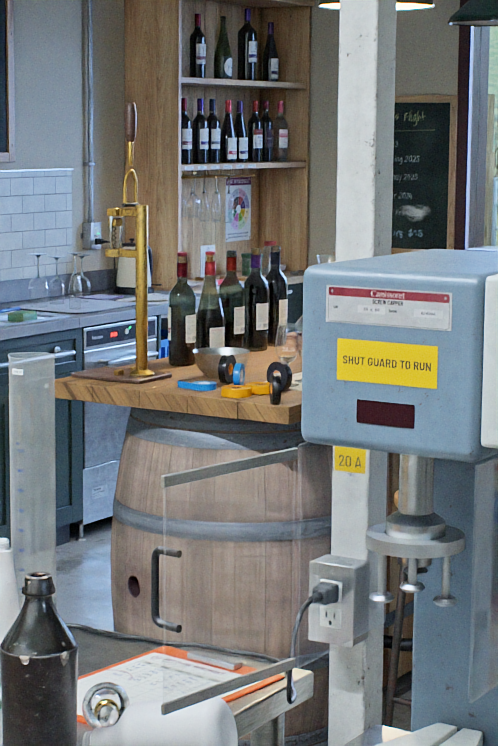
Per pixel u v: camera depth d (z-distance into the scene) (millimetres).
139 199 7659
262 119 8341
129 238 7714
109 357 6727
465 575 2035
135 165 7648
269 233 8673
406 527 1873
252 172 8605
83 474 6661
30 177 7105
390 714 4250
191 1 8006
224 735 2061
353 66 2327
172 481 1725
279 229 8639
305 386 1866
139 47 7560
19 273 7096
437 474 2039
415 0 4813
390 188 2376
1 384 6169
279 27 8497
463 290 1751
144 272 4323
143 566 4298
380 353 1811
